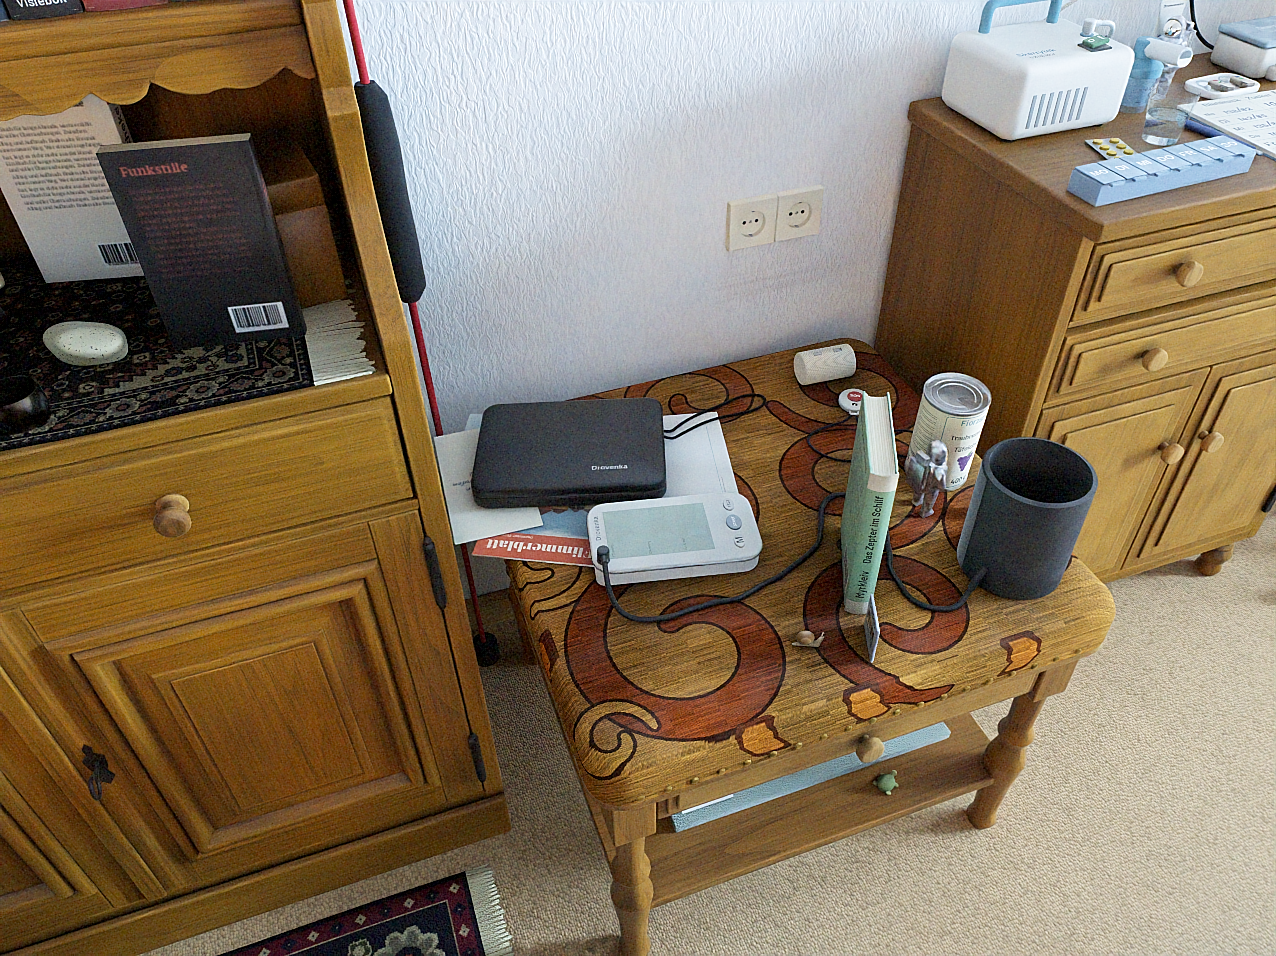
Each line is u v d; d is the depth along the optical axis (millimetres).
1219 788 1400
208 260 838
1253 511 1571
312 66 746
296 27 726
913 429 1273
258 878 1240
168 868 1184
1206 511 1511
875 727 1001
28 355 887
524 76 1113
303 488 898
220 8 697
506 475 1162
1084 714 1499
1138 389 1266
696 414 1300
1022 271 1168
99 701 973
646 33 1130
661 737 929
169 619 937
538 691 1554
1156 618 1639
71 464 811
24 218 941
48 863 1096
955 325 1325
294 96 1034
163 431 814
